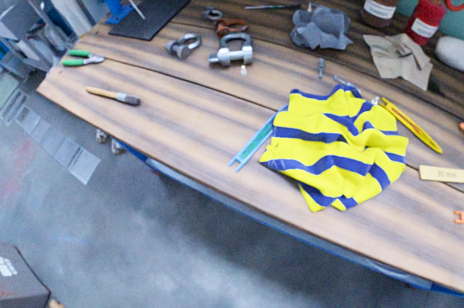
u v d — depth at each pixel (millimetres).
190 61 468
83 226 1170
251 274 997
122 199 1218
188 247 1079
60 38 943
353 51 438
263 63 443
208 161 368
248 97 411
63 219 1199
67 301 983
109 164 1321
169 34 521
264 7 520
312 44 421
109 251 1099
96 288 1014
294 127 348
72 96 478
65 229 1170
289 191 334
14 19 961
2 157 1491
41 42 1381
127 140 402
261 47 464
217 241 1079
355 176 303
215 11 526
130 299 984
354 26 474
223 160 366
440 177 302
